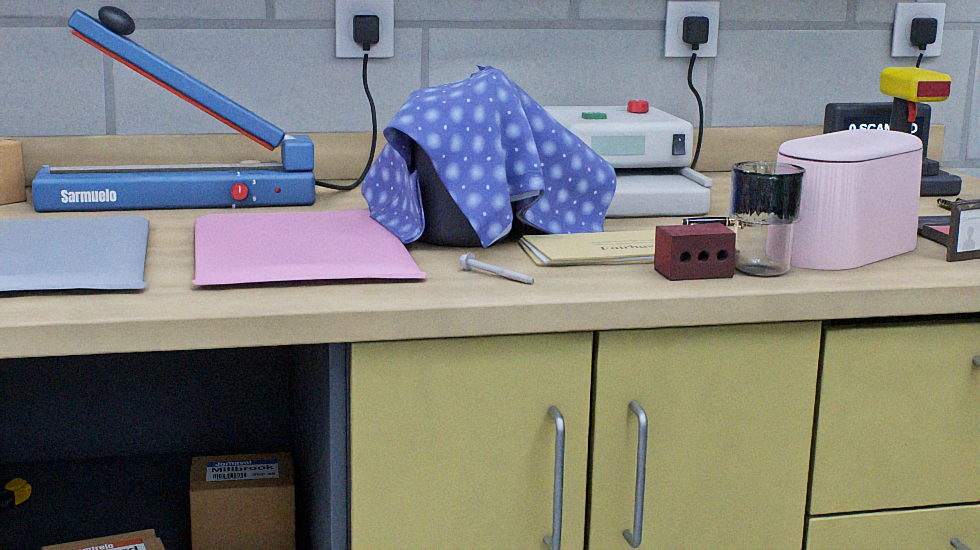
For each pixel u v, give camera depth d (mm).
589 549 1438
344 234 1531
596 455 1408
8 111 1823
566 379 1378
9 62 1807
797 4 2029
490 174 1472
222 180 1712
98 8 1812
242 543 1644
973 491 1525
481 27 1935
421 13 1909
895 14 2059
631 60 1996
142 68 1686
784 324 1416
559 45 1966
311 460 1614
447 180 1481
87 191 1679
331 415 1354
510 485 1396
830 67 2067
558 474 1361
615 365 1386
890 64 2088
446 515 1389
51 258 1399
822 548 1500
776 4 2022
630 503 1432
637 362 1390
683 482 1439
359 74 1913
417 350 1334
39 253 1418
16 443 1929
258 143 1886
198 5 1840
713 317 1379
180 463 1941
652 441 1418
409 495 1373
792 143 1496
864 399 1462
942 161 2153
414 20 1910
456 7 1917
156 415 1963
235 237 1507
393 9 1888
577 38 1969
